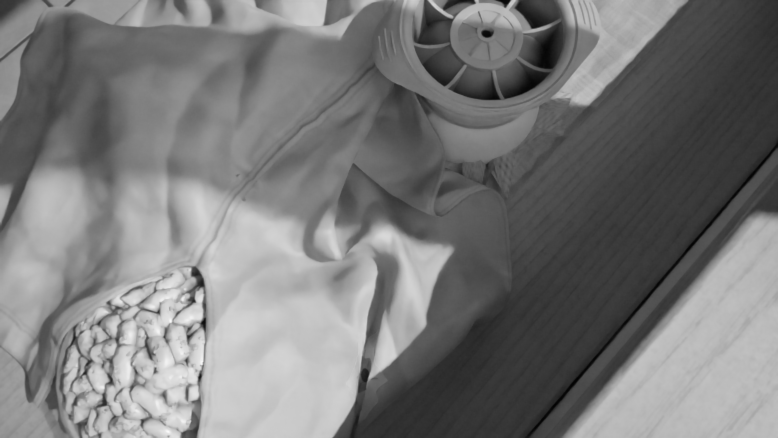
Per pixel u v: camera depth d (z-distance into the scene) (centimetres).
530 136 38.8
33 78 39.1
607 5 41.5
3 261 35.1
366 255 35.5
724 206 39.2
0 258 35.1
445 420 35.3
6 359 36.2
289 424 30.3
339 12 39.8
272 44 34.5
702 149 39.2
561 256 37.6
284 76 33.8
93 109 32.8
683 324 23.5
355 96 36.4
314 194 34.4
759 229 24.4
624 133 39.5
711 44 40.9
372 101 36.7
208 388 29.5
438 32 33.4
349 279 35.1
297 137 35.4
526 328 36.6
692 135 39.4
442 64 33.1
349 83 35.8
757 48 40.8
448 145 37.3
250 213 34.5
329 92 35.4
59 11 38.0
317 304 34.0
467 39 32.4
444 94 31.0
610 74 40.3
